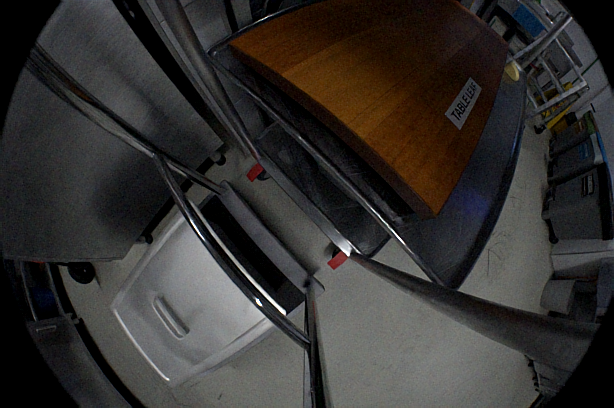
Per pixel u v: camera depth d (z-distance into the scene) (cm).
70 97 6.2
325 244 68.2
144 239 60.7
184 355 30.7
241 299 34.9
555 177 67.2
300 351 59.5
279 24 18.7
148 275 34.7
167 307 34.7
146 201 46.0
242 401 51.4
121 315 31.1
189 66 26.7
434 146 15.5
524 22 40.9
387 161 15.1
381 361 58.2
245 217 53.2
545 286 59.1
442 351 57.8
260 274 48.5
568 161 53.1
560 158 64.1
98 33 8.2
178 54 22.7
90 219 27.9
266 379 55.7
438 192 14.6
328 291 64.9
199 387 51.5
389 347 59.7
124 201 37.5
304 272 50.5
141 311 32.3
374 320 62.5
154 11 12.6
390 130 15.6
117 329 53.6
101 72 13.7
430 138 15.6
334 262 56.5
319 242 68.3
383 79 16.9
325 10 19.7
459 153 15.5
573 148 48.1
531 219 70.8
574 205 39.5
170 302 35.1
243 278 20.3
